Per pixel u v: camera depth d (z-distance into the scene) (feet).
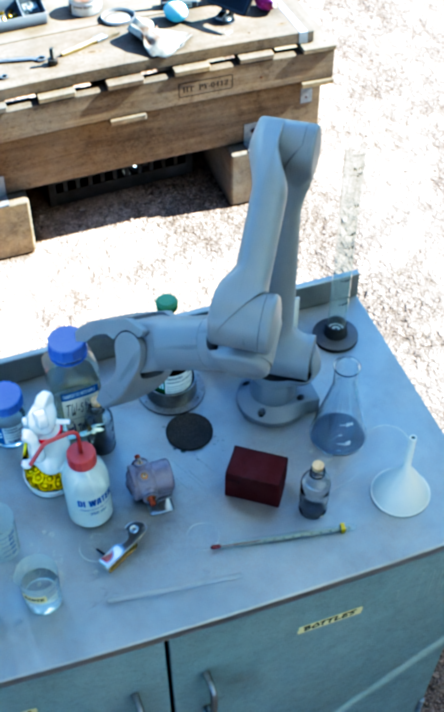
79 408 4.644
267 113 9.498
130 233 9.728
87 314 8.990
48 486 4.550
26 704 4.214
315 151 3.772
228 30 8.863
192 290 9.196
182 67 8.671
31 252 9.549
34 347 8.721
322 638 4.722
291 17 9.034
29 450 4.349
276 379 4.776
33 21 8.904
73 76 8.402
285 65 8.978
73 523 4.486
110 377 5.069
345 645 4.879
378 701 5.649
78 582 4.283
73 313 8.999
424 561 4.506
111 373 5.087
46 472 4.481
